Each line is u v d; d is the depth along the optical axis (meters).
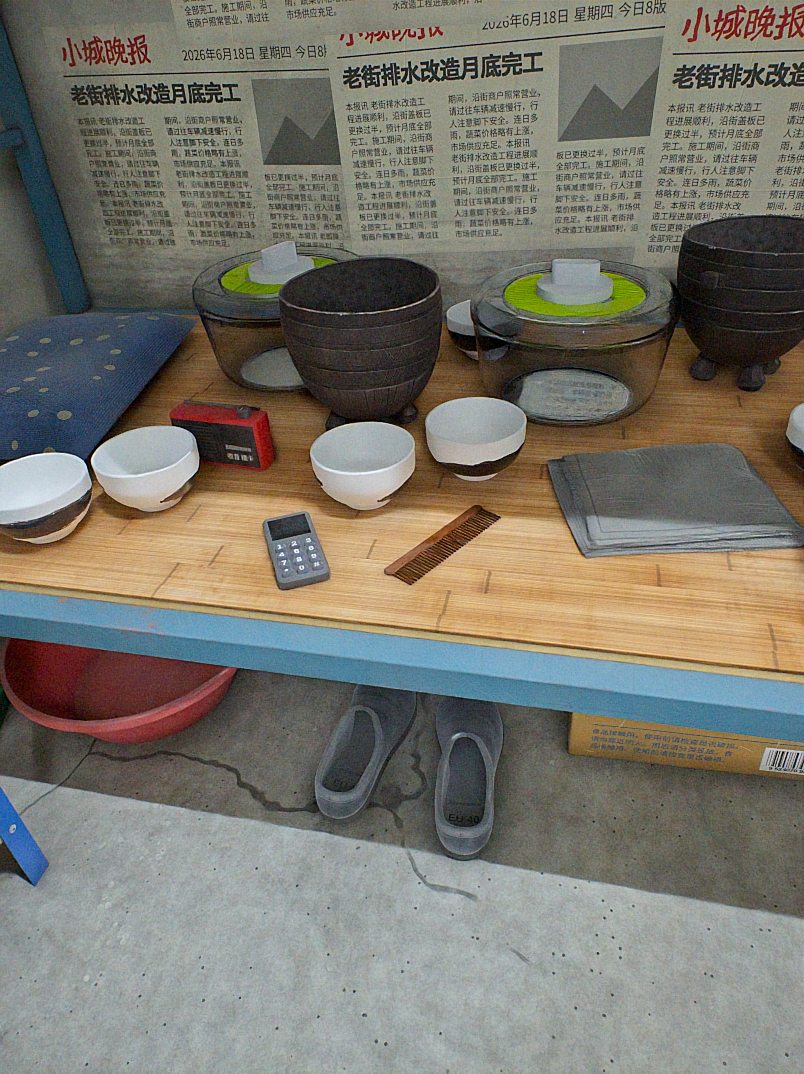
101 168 1.399
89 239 1.491
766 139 1.142
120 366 1.111
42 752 1.136
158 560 0.835
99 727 1.006
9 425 0.981
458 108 1.210
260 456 0.962
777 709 0.627
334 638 0.726
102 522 0.902
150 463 0.958
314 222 1.371
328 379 0.921
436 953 0.869
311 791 1.054
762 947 0.853
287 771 1.083
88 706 1.200
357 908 0.917
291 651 0.718
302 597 0.770
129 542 0.866
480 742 1.010
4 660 1.113
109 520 0.905
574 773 1.052
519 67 1.158
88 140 1.374
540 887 0.924
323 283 1.016
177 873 0.967
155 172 1.381
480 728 1.034
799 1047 0.774
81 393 1.028
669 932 0.873
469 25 1.140
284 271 1.117
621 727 1.023
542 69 1.153
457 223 1.316
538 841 0.973
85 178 1.418
